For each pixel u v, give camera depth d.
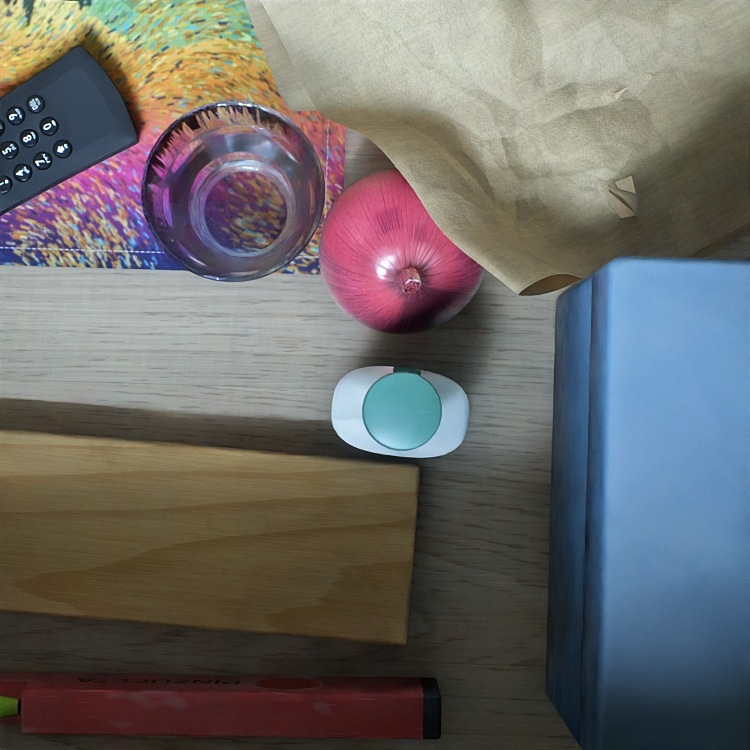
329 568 0.784
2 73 0.827
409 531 0.784
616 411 0.637
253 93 0.827
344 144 0.826
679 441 0.636
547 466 0.823
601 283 0.659
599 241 0.794
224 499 0.785
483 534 0.822
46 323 0.826
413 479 0.785
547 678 0.808
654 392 0.637
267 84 0.827
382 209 0.754
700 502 0.636
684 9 0.805
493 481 0.823
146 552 0.784
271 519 0.784
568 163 0.798
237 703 0.767
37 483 0.785
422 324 0.776
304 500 0.785
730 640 0.634
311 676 0.816
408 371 0.681
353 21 0.796
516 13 0.804
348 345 0.825
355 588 0.783
